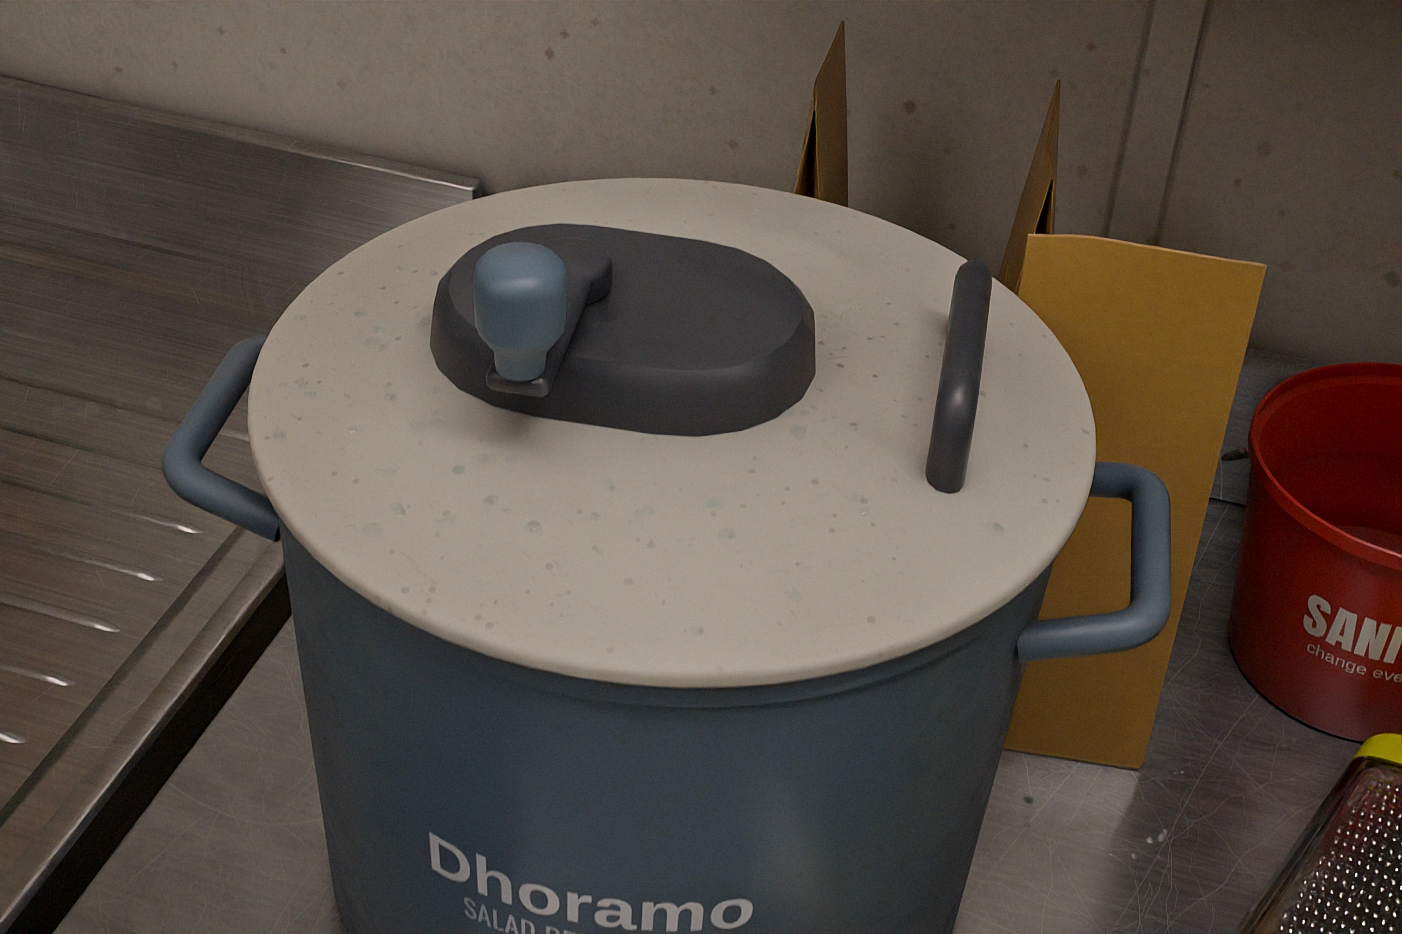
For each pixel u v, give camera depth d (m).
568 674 0.692
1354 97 1.082
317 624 0.782
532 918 0.794
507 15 1.217
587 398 0.765
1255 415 1.056
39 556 1.137
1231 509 1.219
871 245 0.902
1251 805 1.025
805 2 1.151
